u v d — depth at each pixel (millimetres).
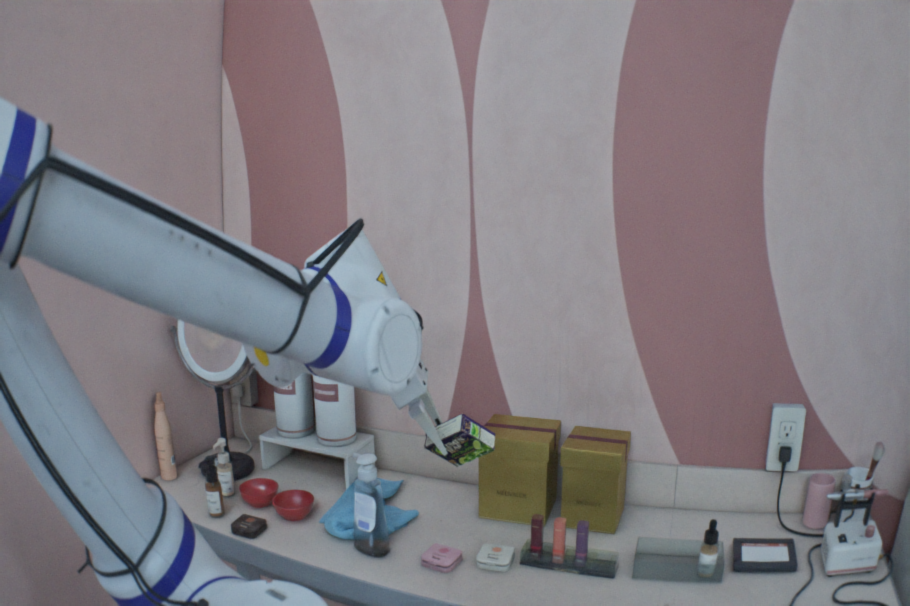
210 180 1569
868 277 1067
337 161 1475
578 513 1204
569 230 1294
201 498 1310
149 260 510
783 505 1164
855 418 1102
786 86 1091
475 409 1419
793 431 1127
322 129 1481
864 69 1015
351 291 883
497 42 1301
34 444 493
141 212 505
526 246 1332
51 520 1053
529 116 1296
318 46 1461
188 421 1511
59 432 539
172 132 1424
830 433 1128
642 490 1279
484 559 1085
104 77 1194
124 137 1275
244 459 1475
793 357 1148
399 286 1453
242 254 567
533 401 1366
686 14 1149
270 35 1509
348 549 1148
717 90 1147
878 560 864
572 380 1328
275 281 630
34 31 967
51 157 407
